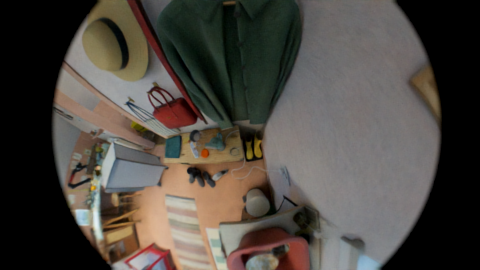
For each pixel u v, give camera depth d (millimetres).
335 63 119
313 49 162
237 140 781
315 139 256
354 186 91
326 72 156
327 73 154
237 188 974
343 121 140
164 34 105
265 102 489
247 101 493
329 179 178
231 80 362
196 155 667
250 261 116
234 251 108
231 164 1129
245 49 224
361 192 68
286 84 387
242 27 151
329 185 173
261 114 605
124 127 910
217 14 105
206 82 310
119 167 288
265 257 132
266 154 1018
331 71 139
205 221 701
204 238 549
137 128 1036
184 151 715
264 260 120
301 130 338
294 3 79
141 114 410
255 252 142
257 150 1152
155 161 863
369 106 70
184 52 175
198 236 550
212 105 444
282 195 570
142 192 703
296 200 360
